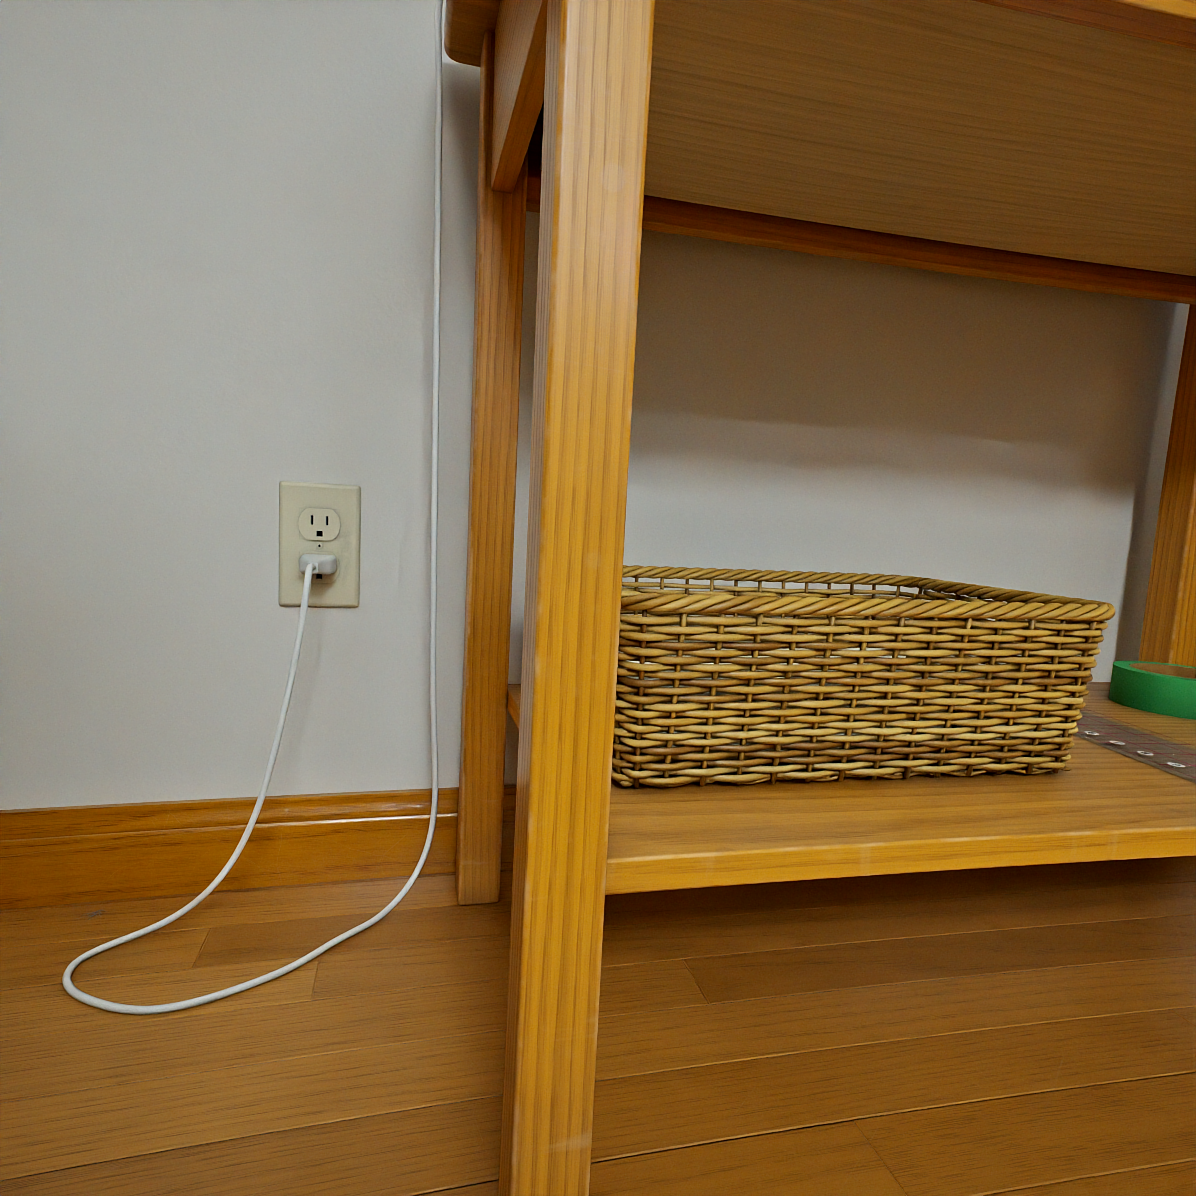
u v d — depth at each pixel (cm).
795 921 68.8
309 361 67.0
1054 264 76.9
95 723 66.2
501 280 62.7
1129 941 69.4
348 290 67.1
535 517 32.8
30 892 65.6
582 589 32.2
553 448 31.2
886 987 60.0
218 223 64.1
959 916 71.6
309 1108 45.4
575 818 33.3
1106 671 93.1
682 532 77.5
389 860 72.9
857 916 70.4
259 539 67.7
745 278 76.0
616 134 30.3
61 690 65.3
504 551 65.4
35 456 62.9
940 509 84.7
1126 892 78.9
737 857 36.7
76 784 66.5
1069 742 50.3
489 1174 41.5
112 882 67.1
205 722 68.4
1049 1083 50.9
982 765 49.5
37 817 65.5
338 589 69.3
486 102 60.9
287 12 63.7
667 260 73.8
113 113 61.5
